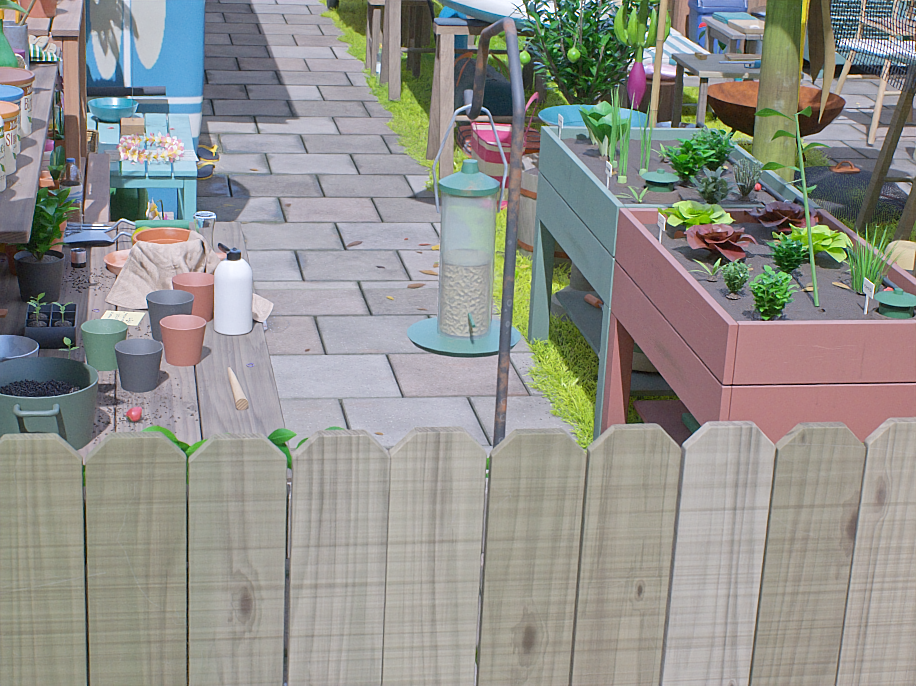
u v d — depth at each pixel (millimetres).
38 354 3360
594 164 5727
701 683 2084
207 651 1964
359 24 12165
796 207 5053
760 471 2007
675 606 2045
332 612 1974
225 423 3085
